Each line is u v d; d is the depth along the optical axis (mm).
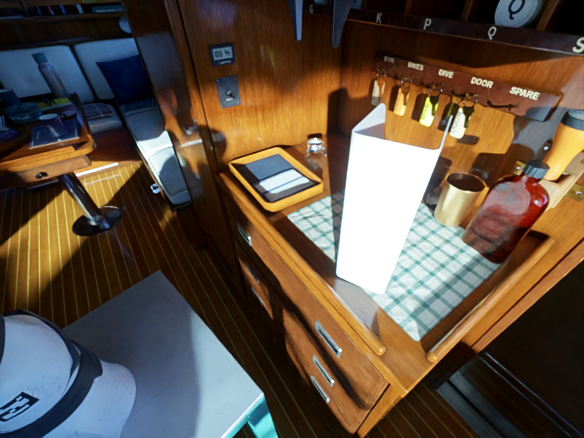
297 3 419
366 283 514
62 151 1265
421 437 1071
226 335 1374
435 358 413
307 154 913
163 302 597
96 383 395
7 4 1891
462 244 610
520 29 355
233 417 443
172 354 516
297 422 1108
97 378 400
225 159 837
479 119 624
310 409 1141
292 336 857
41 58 1657
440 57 638
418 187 336
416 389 1193
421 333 462
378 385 484
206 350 521
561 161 484
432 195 703
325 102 938
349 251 479
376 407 575
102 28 2361
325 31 791
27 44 2165
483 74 583
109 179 2409
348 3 368
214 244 1468
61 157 1272
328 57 845
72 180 1737
